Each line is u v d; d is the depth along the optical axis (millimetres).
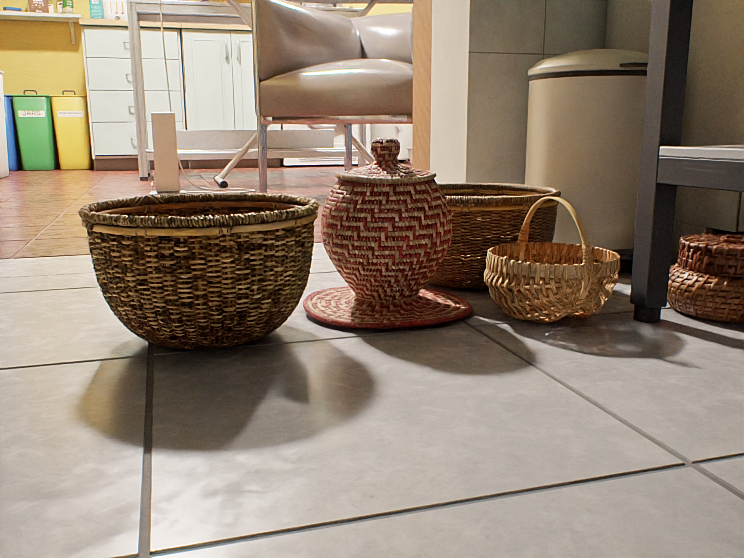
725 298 896
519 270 873
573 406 645
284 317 830
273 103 2501
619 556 419
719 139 1180
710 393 675
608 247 1225
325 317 909
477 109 1412
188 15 3740
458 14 1416
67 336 871
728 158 766
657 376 721
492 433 588
